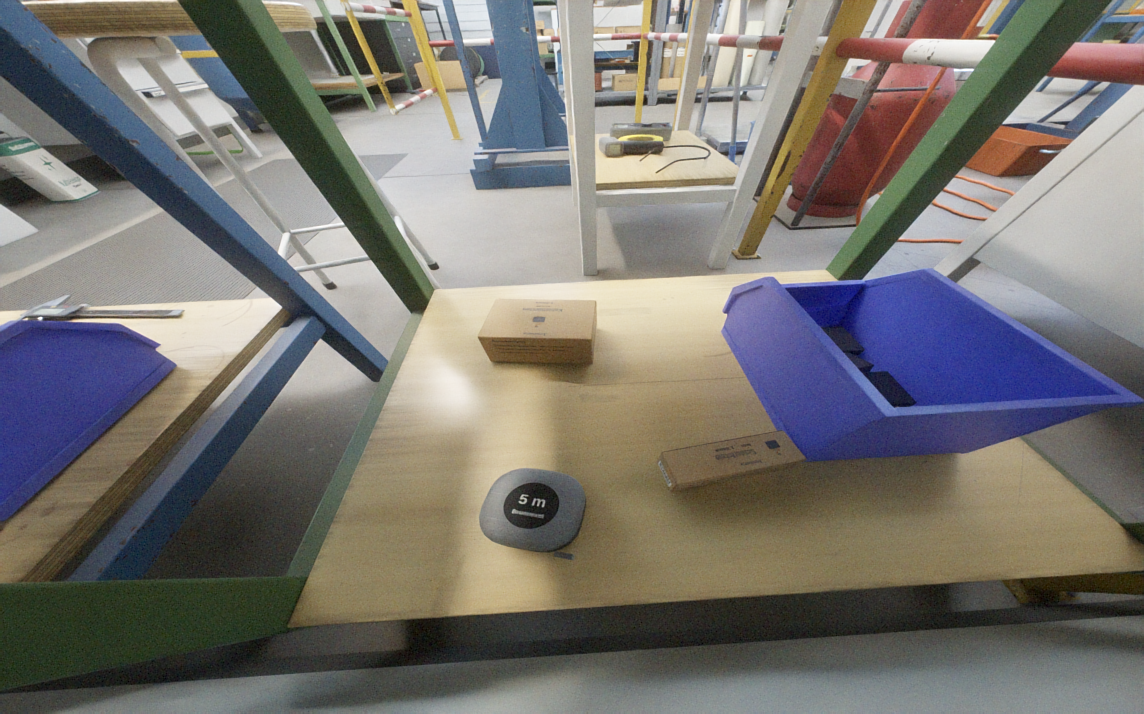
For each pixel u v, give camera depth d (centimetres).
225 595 19.5
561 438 32.8
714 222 121.7
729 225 86.1
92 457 32.7
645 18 183.4
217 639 18.8
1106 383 21.4
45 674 13.0
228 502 52.5
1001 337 26.4
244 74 27.2
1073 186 50.3
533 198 144.1
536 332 36.5
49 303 51.4
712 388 36.7
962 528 26.1
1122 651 22.8
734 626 40.0
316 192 156.4
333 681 27.9
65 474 31.5
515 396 36.7
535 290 51.6
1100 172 47.7
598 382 37.8
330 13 265.7
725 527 26.6
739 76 128.2
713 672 24.0
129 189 168.7
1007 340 26.0
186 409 36.9
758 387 34.9
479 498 28.8
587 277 97.1
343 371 72.5
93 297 96.0
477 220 128.9
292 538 48.5
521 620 41.0
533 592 23.8
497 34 111.0
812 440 27.7
